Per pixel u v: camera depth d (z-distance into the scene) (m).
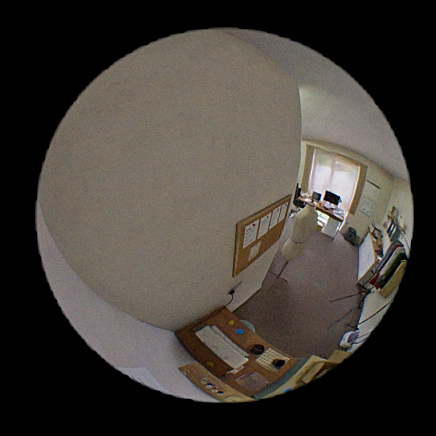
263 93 0.300
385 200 0.999
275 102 0.359
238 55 0.136
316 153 2.736
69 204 0.100
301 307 1.276
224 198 0.419
